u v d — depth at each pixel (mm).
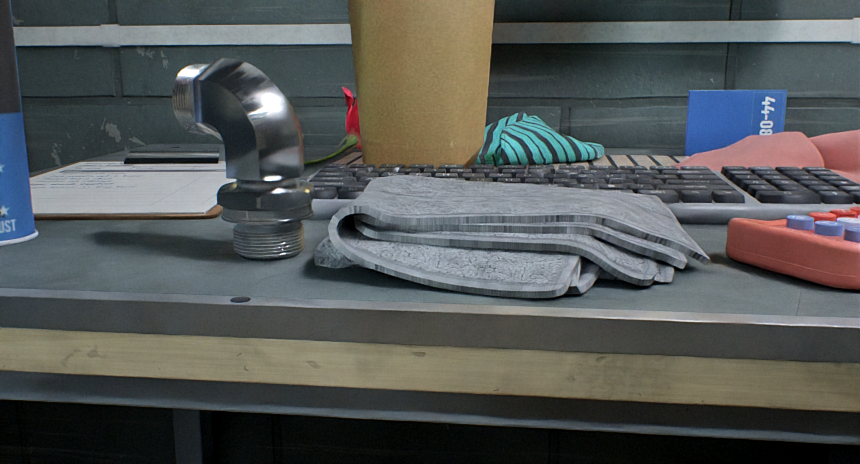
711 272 448
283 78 1078
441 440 1159
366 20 762
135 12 1086
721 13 992
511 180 631
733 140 946
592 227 432
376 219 445
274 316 390
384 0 750
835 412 407
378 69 761
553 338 374
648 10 1002
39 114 1133
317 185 619
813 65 991
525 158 825
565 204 470
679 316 371
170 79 1099
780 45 991
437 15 736
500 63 1038
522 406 427
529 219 439
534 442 1141
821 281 415
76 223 585
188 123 483
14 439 1250
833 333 358
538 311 378
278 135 461
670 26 998
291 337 391
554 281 398
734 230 461
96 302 401
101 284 429
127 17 1088
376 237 442
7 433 1249
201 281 434
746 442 1101
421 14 739
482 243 429
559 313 375
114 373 409
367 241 441
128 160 869
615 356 374
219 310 393
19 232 525
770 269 443
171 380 451
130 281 434
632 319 368
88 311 402
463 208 460
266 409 447
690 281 430
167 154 875
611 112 1033
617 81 1024
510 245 426
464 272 417
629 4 1003
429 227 442
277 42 1065
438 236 436
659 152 994
